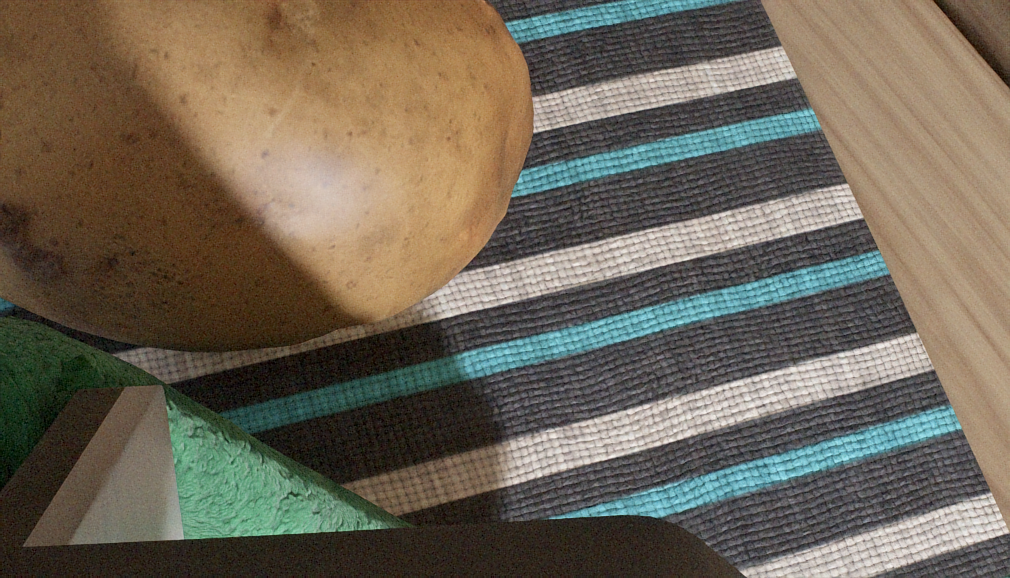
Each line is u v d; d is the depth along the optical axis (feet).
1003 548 0.987
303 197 0.787
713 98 1.111
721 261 1.052
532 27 1.117
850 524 0.980
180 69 0.764
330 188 0.788
